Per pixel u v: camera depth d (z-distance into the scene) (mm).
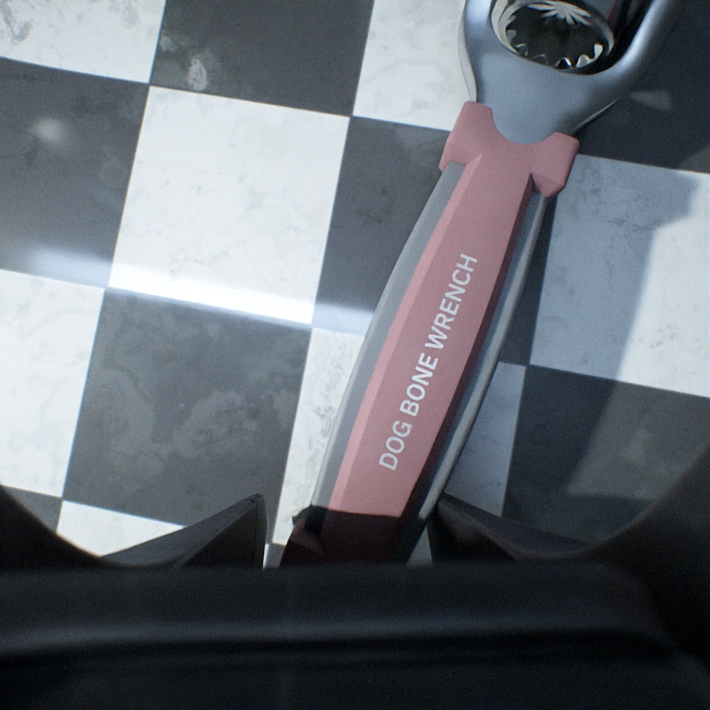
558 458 149
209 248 158
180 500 154
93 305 159
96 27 164
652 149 154
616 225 153
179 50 163
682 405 149
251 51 161
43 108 164
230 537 103
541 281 153
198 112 161
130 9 164
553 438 150
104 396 157
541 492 149
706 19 155
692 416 148
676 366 149
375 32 160
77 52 164
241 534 112
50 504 156
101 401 157
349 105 159
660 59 155
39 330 159
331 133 159
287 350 155
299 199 158
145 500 155
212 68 162
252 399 155
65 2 165
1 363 159
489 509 150
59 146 163
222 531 97
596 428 149
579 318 152
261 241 158
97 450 156
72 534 155
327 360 154
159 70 162
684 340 150
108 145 162
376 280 155
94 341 158
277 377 155
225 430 155
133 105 162
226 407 155
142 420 156
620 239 152
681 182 153
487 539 88
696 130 153
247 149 160
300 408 154
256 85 161
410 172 157
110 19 164
